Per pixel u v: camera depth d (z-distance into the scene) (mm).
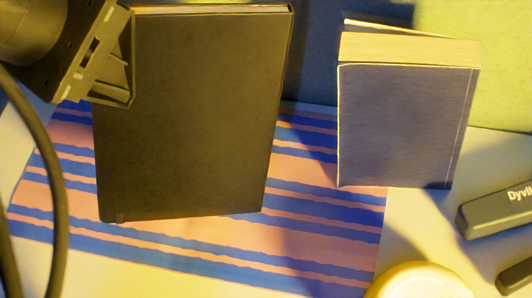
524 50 605
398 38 542
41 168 715
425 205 657
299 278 623
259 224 659
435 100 556
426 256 626
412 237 639
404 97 558
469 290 546
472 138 697
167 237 657
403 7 601
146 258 646
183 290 626
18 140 741
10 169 719
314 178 682
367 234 643
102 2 392
